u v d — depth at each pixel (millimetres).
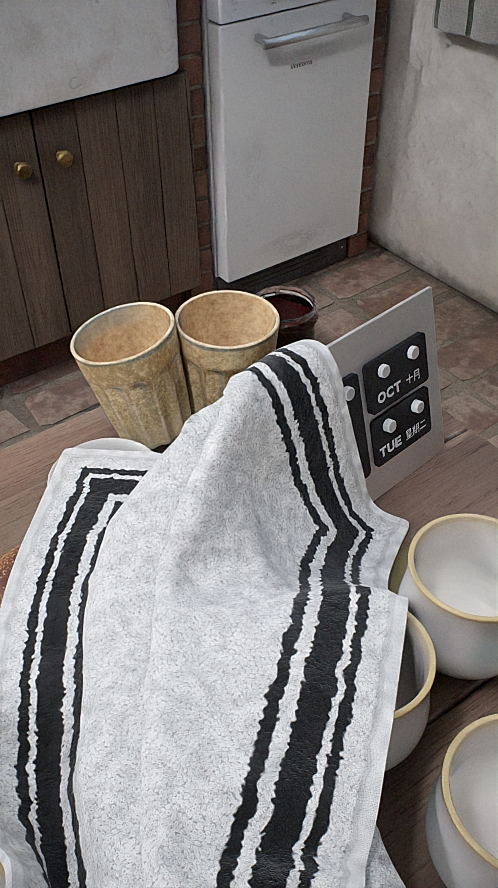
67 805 440
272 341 677
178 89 1797
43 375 2057
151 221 1943
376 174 2392
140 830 381
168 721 415
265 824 387
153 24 1641
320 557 583
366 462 641
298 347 571
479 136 2037
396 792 492
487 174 2063
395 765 473
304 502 594
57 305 1918
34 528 612
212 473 505
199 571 497
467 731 428
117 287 1990
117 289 1993
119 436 732
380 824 478
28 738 484
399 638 467
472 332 2166
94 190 1811
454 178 2157
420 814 482
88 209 1828
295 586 528
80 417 752
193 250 2064
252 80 1862
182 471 516
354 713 430
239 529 520
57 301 1912
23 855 395
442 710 531
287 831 388
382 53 2103
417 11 2039
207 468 503
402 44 2119
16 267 1803
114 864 384
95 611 486
